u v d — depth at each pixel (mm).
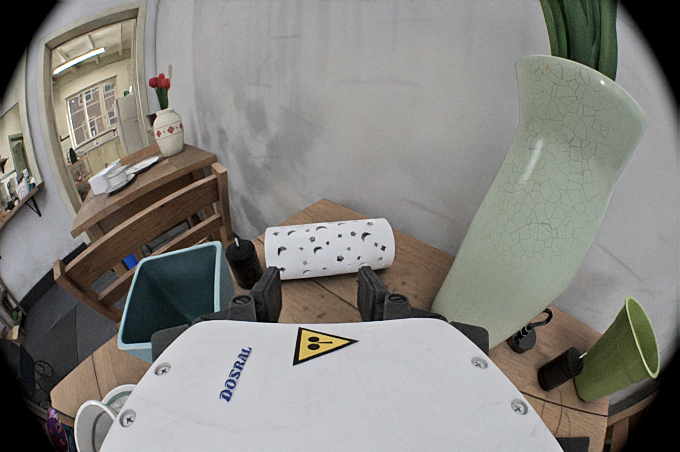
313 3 212
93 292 197
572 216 57
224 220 466
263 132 456
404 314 80
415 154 270
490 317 110
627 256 81
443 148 240
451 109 207
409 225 334
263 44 316
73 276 136
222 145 632
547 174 66
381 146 297
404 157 283
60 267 108
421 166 273
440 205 282
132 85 1480
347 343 51
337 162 365
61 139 1187
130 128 1718
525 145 77
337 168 372
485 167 214
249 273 204
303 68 301
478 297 117
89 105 1598
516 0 68
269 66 340
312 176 424
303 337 53
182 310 160
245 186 649
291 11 239
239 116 489
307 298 216
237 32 333
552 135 58
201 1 327
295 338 53
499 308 103
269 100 391
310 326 61
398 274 248
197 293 163
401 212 332
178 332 63
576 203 54
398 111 253
